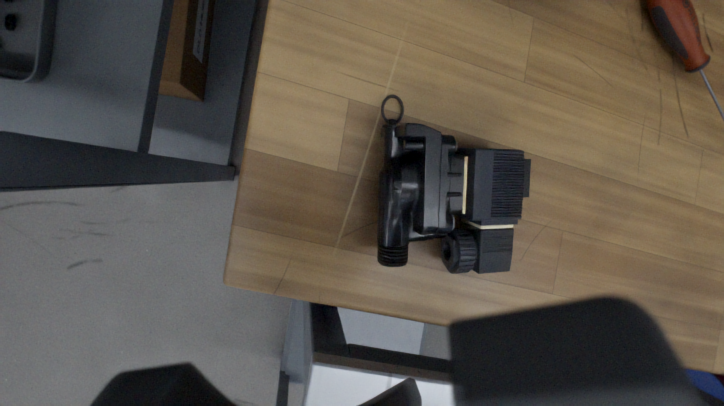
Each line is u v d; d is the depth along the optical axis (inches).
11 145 9.67
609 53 11.48
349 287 10.16
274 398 44.92
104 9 17.15
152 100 18.36
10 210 38.98
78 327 40.61
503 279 11.03
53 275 39.98
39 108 16.78
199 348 43.11
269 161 9.66
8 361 39.37
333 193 10.00
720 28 12.30
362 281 10.23
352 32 9.95
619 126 11.63
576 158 11.37
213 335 43.36
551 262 11.32
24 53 16.45
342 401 9.24
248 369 44.23
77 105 17.07
